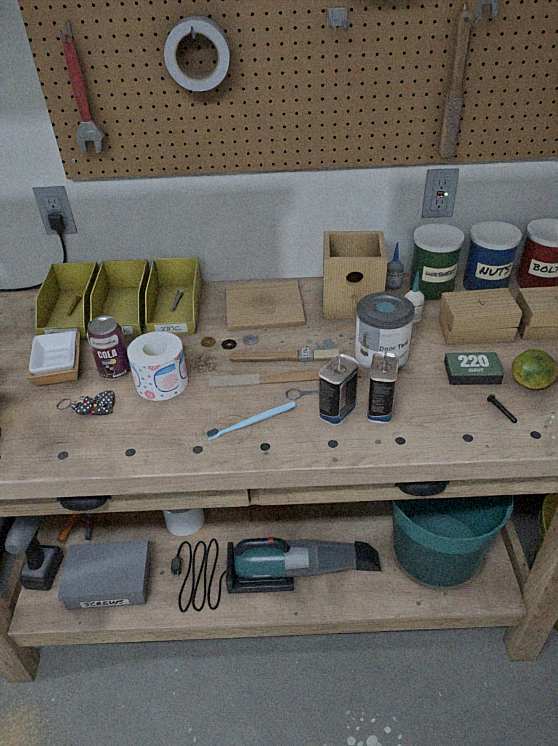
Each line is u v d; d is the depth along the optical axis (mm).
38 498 1205
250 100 1232
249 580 1623
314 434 1141
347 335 1352
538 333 1305
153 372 1171
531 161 1352
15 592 1677
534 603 1516
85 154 1294
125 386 1255
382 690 1669
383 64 1195
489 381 1215
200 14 1131
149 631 1590
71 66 1147
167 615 1585
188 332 1370
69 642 1618
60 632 1565
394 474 1098
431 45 1175
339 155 1310
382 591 1614
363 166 1349
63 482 1088
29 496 1111
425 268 1389
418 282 1321
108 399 1205
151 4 1119
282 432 1147
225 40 1115
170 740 1596
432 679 1685
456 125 1247
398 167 1353
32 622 1584
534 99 1245
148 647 1777
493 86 1227
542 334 1307
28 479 1086
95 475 1087
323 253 1393
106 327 1205
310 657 1740
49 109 1233
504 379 1232
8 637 1574
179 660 1746
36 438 1157
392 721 1611
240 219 1425
